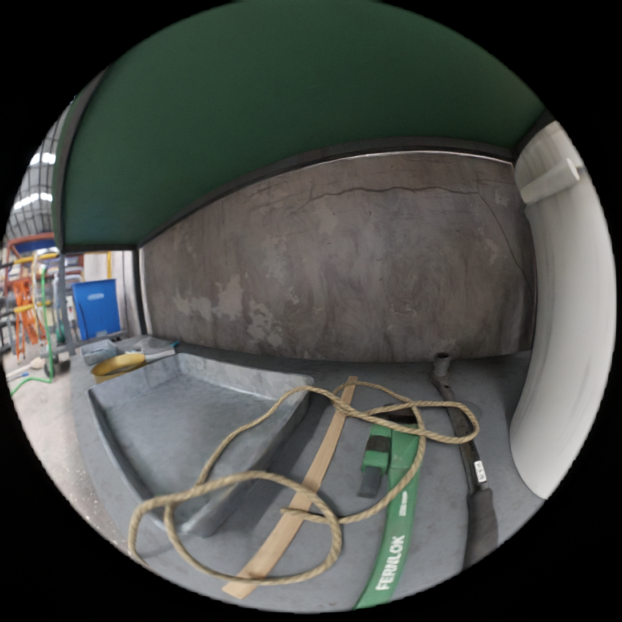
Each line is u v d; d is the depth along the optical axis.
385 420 0.208
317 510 0.116
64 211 0.209
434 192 0.386
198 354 0.612
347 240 0.498
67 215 0.239
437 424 0.207
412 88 0.160
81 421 0.137
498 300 0.355
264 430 0.253
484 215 0.337
